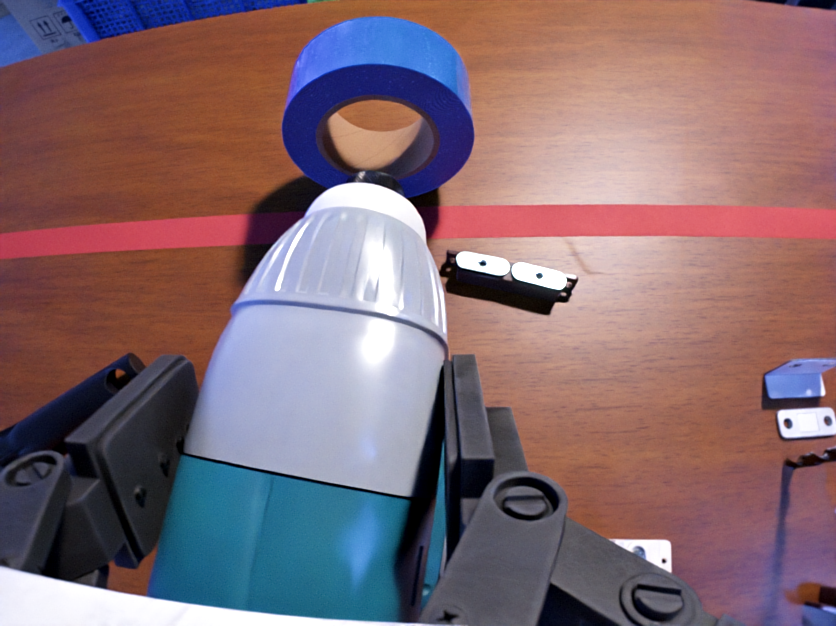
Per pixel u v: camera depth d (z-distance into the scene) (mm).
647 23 451
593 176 374
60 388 340
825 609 218
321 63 275
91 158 442
